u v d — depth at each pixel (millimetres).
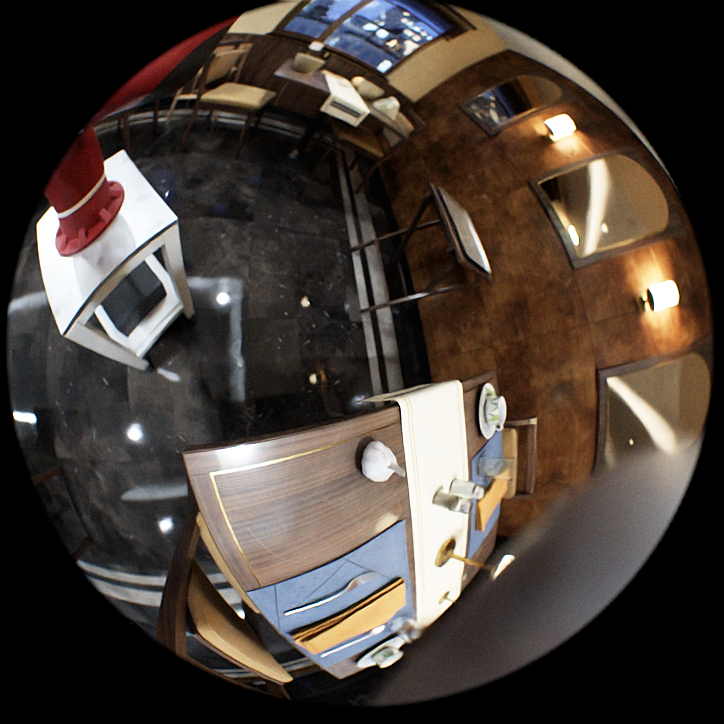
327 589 196
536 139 582
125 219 186
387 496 307
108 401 439
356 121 729
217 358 801
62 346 267
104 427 398
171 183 664
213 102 427
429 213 1406
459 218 920
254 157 1028
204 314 789
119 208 167
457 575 399
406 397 379
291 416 959
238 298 899
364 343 1317
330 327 1189
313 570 198
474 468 496
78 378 333
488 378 643
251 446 209
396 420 350
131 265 227
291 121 1306
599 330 610
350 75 862
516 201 870
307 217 1228
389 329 1478
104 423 402
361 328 1325
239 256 925
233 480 186
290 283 1083
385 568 266
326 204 1353
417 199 1474
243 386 851
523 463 935
